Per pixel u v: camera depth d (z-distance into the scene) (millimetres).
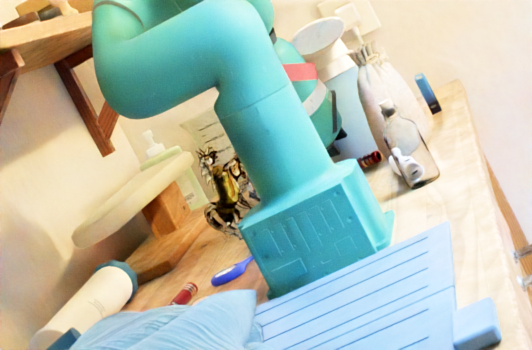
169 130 2053
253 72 1081
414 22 1937
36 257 1500
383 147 1440
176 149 1957
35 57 1551
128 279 1429
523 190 1936
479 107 1933
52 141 1742
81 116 1904
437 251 923
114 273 1414
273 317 987
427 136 1455
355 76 1632
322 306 941
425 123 1459
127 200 1561
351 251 1042
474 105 1934
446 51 1933
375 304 868
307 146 1090
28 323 1391
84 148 1853
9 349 1318
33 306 1425
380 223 1069
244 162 1109
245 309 771
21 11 1769
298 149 1085
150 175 1746
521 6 1896
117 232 1810
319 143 1105
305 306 964
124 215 1517
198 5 1108
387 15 1945
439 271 865
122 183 1939
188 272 1442
